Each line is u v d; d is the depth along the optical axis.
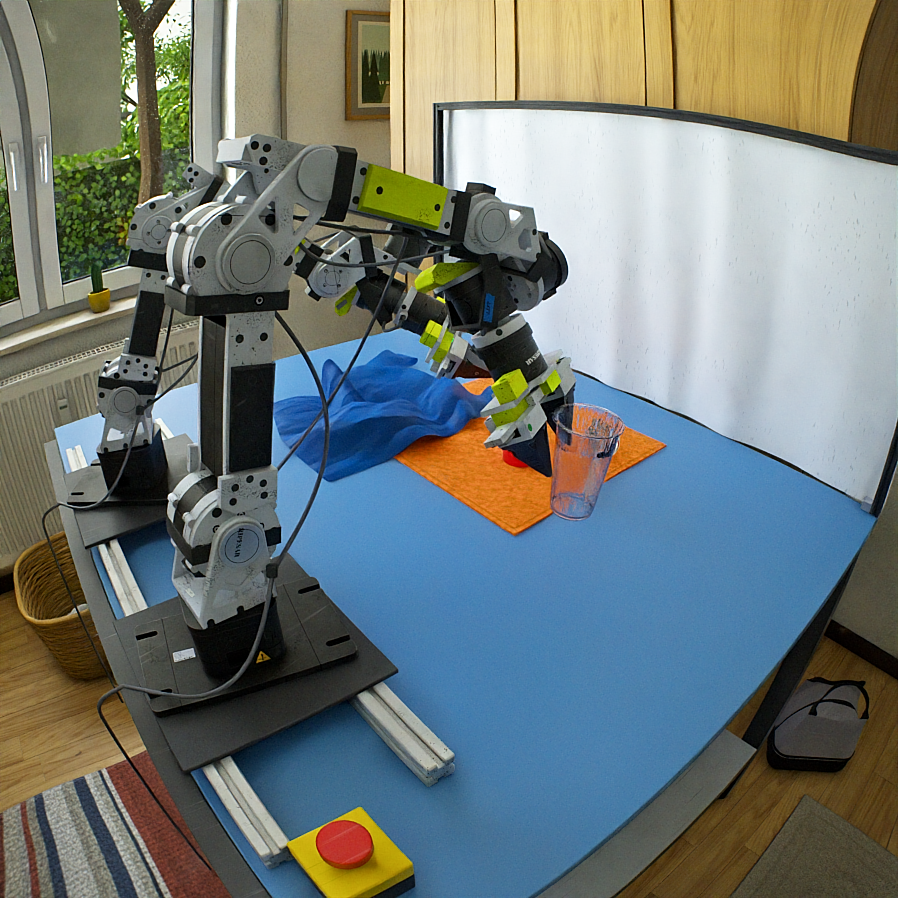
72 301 1.766
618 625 0.674
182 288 0.417
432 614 0.697
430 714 0.572
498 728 0.556
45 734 1.321
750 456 1.007
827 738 1.164
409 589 0.734
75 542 0.795
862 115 0.767
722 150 0.880
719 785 1.033
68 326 1.663
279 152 0.406
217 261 0.406
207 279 0.412
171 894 0.987
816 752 1.192
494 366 0.627
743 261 0.935
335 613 0.630
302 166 0.413
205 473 0.524
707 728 0.536
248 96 1.750
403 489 0.924
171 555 0.778
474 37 1.330
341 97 1.954
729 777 1.046
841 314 0.817
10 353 1.591
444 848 0.441
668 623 0.672
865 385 0.819
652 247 1.080
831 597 0.897
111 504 0.806
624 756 0.518
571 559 0.780
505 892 0.399
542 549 0.799
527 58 1.238
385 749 0.535
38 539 1.783
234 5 1.552
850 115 0.734
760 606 0.684
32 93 1.366
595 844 0.436
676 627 0.666
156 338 0.752
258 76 1.734
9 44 1.296
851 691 1.232
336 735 0.547
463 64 1.399
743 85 0.872
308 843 0.391
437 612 0.699
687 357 1.103
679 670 0.608
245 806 0.443
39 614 1.574
